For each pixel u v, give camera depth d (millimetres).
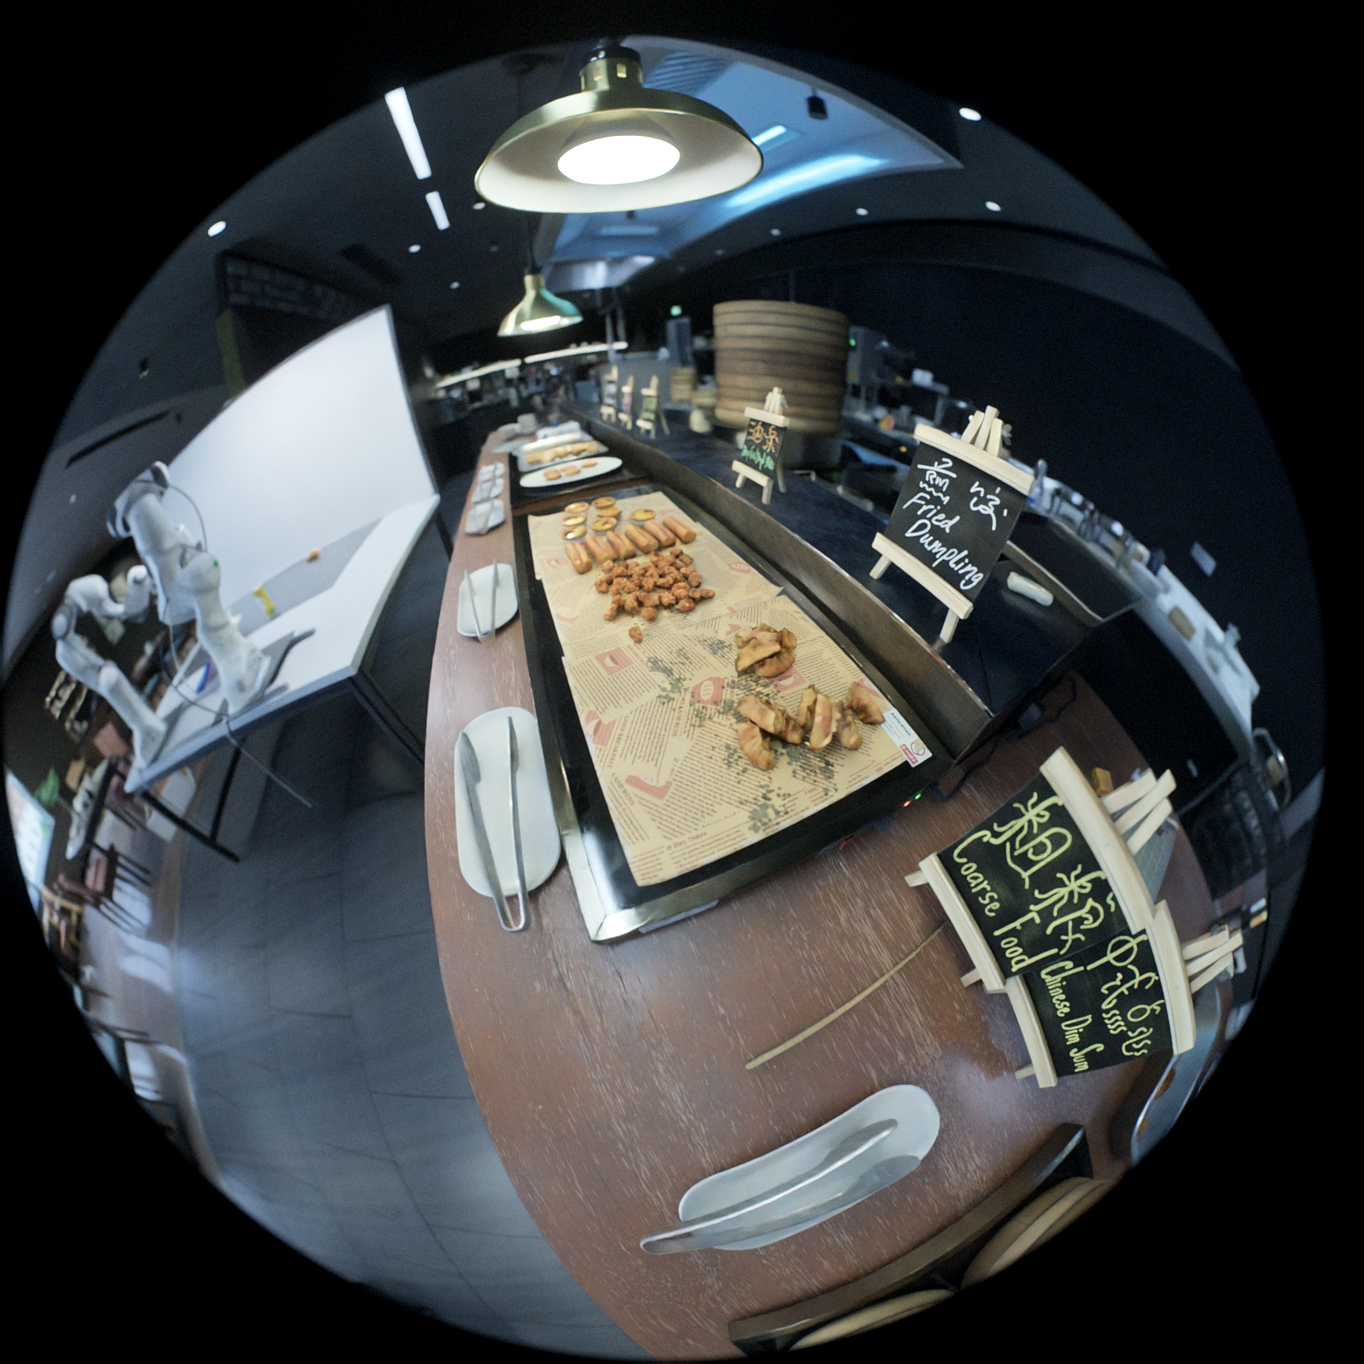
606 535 661
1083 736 375
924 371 1723
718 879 292
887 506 791
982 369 1285
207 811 1176
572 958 288
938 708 360
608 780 360
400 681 1783
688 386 1597
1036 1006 146
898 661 405
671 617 516
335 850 1144
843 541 505
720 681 435
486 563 769
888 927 280
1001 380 1209
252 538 1079
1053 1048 106
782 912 306
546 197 156
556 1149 157
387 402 1033
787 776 351
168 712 652
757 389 1004
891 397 2153
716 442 941
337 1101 441
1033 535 607
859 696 381
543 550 682
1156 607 671
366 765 1430
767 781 349
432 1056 686
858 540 509
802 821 320
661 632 495
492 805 387
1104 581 495
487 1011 248
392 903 1031
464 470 4946
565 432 1668
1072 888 141
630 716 409
